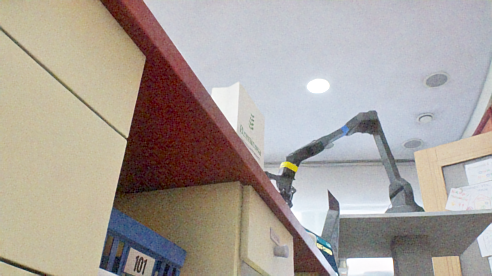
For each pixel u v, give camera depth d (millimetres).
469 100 3853
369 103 3988
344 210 4759
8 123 319
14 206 313
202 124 677
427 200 2699
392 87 3756
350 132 1429
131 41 507
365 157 4935
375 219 1104
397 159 4937
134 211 921
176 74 568
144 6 506
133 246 564
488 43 3187
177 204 889
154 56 538
